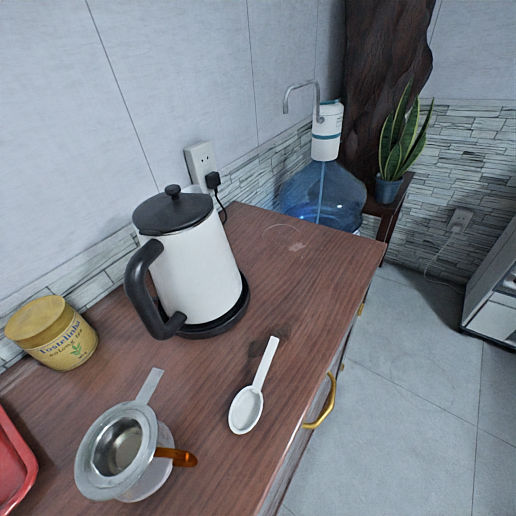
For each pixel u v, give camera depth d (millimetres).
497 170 1055
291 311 467
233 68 632
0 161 351
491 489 820
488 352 1141
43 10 337
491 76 915
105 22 395
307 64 897
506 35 843
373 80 909
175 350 431
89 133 426
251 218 714
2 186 361
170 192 351
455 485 835
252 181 854
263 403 356
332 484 867
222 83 619
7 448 341
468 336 1205
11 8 315
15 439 335
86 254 483
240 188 813
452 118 1041
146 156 522
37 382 413
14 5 316
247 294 478
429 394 1040
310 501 841
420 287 1446
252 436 328
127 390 389
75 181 433
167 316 470
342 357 842
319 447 946
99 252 502
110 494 231
